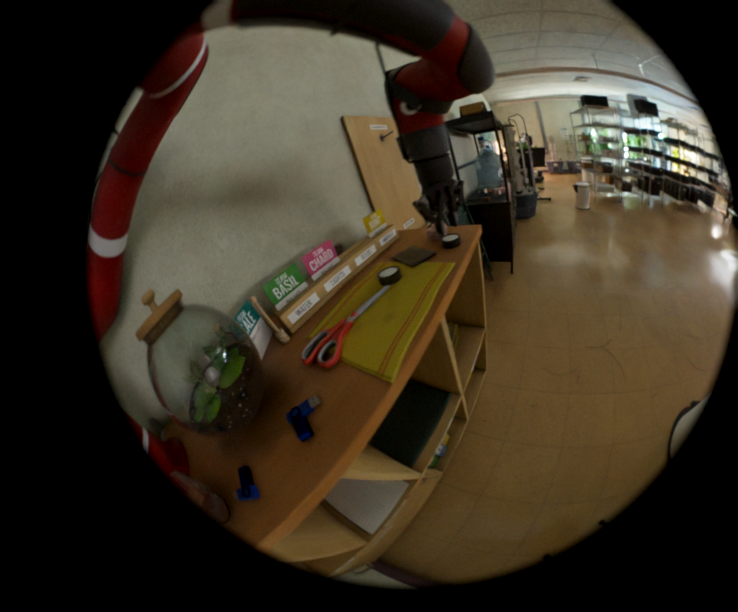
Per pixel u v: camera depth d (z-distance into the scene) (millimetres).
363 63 586
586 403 530
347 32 78
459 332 731
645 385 345
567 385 675
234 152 290
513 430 611
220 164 266
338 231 603
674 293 533
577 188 2273
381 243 537
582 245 1618
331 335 275
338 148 570
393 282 368
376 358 228
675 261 684
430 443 385
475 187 2163
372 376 205
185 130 151
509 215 1398
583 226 1923
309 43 340
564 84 2657
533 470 385
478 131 2030
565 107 3956
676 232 872
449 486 451
